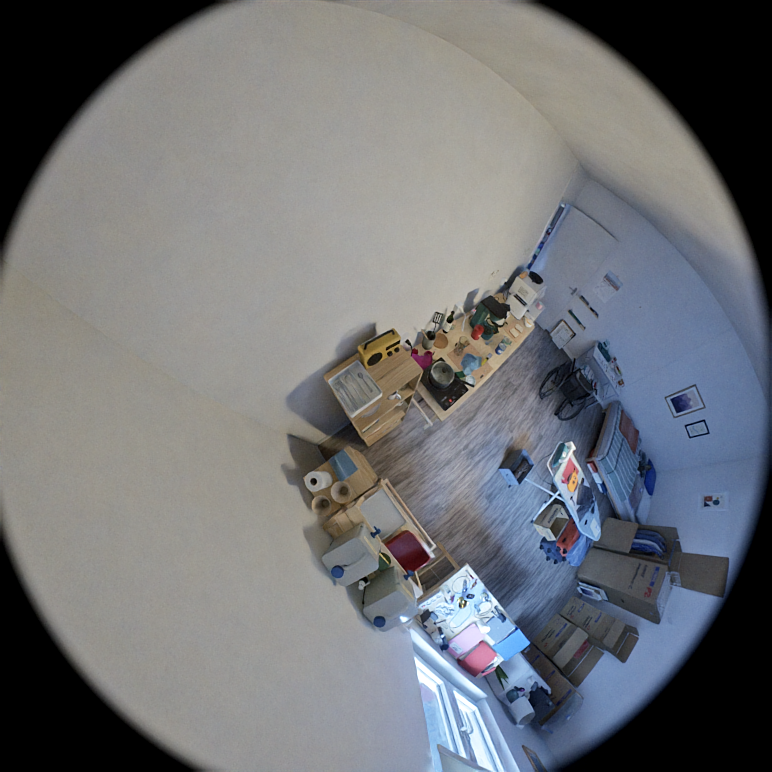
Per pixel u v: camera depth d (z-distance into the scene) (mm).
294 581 452
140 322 253
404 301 1052
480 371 1499
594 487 1590
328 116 182
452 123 264
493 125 269
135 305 218
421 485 1913
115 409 182
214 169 161
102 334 164
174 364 421
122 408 204
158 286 246
